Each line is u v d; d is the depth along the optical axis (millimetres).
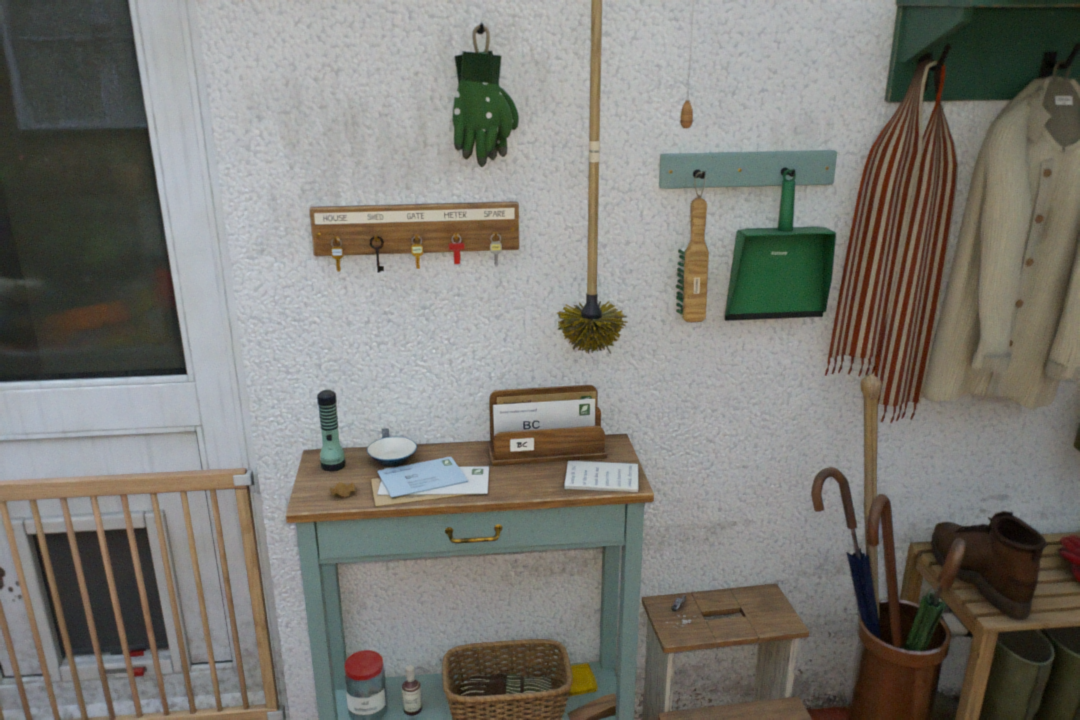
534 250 1907
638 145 1848
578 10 1740
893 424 2155
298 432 2006
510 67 1766
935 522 2274
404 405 2008
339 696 2200
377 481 1874
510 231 1868
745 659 2375
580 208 1884
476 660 2222
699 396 2075
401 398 2001
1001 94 1863
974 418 2172
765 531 2231
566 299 1955
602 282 1949
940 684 2477
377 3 1699
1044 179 1808
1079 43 1757
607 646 2258
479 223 1856
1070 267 1888
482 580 2200
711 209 1913
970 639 2428
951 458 2208
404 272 1896
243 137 1764
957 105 1885
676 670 2365
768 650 2277
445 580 2189
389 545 1833
